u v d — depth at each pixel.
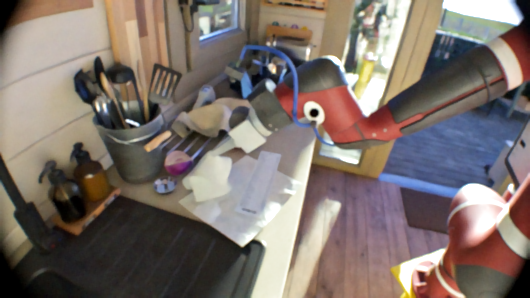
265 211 0.629
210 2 0.910
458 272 0.397
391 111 0.435
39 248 0.439
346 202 1.932
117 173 0.696
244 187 0.696
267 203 0.653
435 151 2.708
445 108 0.385
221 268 0.491
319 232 1.672
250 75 1.325
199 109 0.913
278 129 0.504
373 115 0.468
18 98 0.423
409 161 2.492
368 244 1.615
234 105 0.987
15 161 0.440
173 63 0.899
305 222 1.735
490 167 2.401
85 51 0.556
